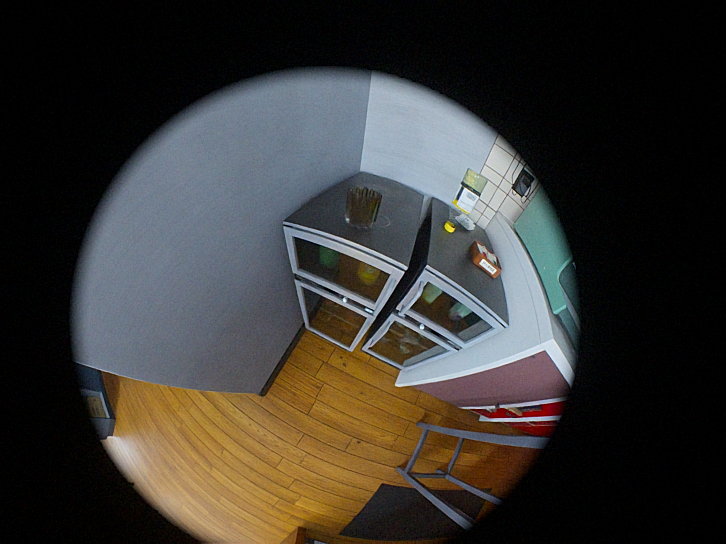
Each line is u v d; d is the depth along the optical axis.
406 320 0.510
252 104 0.087
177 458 0.624
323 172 0.395
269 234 0.378
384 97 0.190
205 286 0.275
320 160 0.342
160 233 0.134
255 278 0.421
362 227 0.340
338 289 0.487
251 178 0.222
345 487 0.672
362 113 0.276
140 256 0.119
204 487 0.558
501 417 0.572
